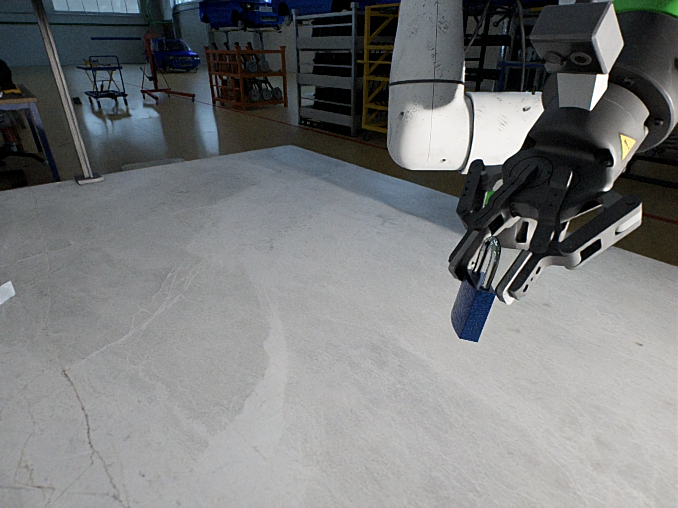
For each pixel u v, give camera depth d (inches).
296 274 25.46
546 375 17.62
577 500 12.78
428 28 24.18
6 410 16.02
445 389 16.93
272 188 40.76
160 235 30.76
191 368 18.08
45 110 333.27
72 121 40.36
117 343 19.62
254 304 22.53
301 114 264.84
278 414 15.81
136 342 19.68
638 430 15.09
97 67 332.93
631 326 20.66
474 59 179.25
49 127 263.25
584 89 11.22
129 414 15.83
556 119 11.87
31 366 18.22
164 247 28.93
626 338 19.82
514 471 13.66
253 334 20.20
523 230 28.46
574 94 11.51
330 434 14.99
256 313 21.78
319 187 40.99
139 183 42.40
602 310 21.91
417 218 33.60
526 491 13.05
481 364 18.25
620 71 11.30
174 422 15.49
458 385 17.13
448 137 25.66
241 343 19.59
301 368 18.06
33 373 17.83
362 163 180.21
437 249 28.50
